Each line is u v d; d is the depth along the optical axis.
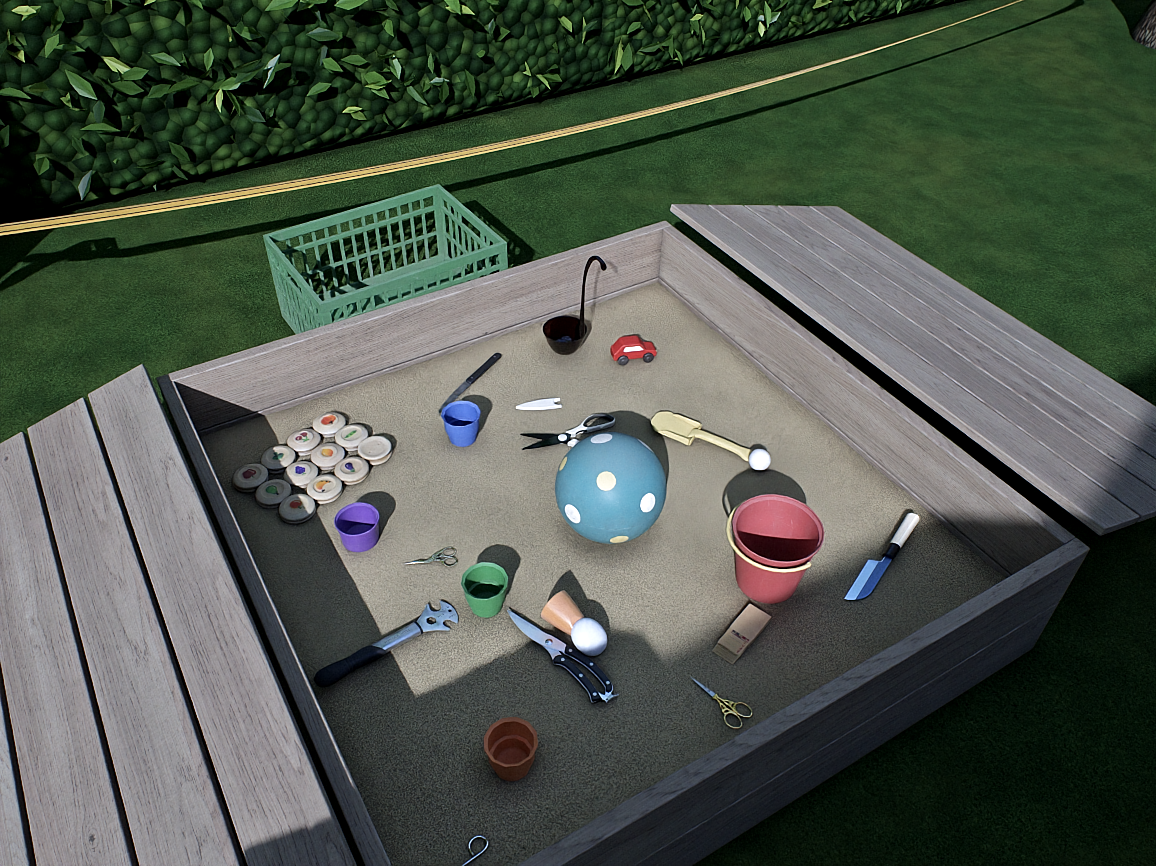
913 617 1.620
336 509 1.792
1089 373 2.054
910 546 1.740
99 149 2.723
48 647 1.420
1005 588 1.476
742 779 1.317
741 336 2.139
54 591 1.488
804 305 1.975
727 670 1.537
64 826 1.228
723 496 1.827
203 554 1.465
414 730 1.454
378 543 1.727
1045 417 1.809
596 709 1.485
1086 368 2.074
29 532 1.583
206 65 2.672
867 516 1.795
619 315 2.270
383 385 2.060
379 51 2.981
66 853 1.204
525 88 3.334
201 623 1.383
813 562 1.708
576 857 1.166
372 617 1.609
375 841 1.173
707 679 1.525
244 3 2.696
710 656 1.558
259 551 1.710
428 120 3.223
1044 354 2.080
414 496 1.820
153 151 2.804
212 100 2.796
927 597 1.651
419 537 1.740
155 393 1.740
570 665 1.526
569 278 2.209
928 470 1.764
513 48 3.215
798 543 1.655
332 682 1.486
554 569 1.690
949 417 1.726
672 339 2.197
